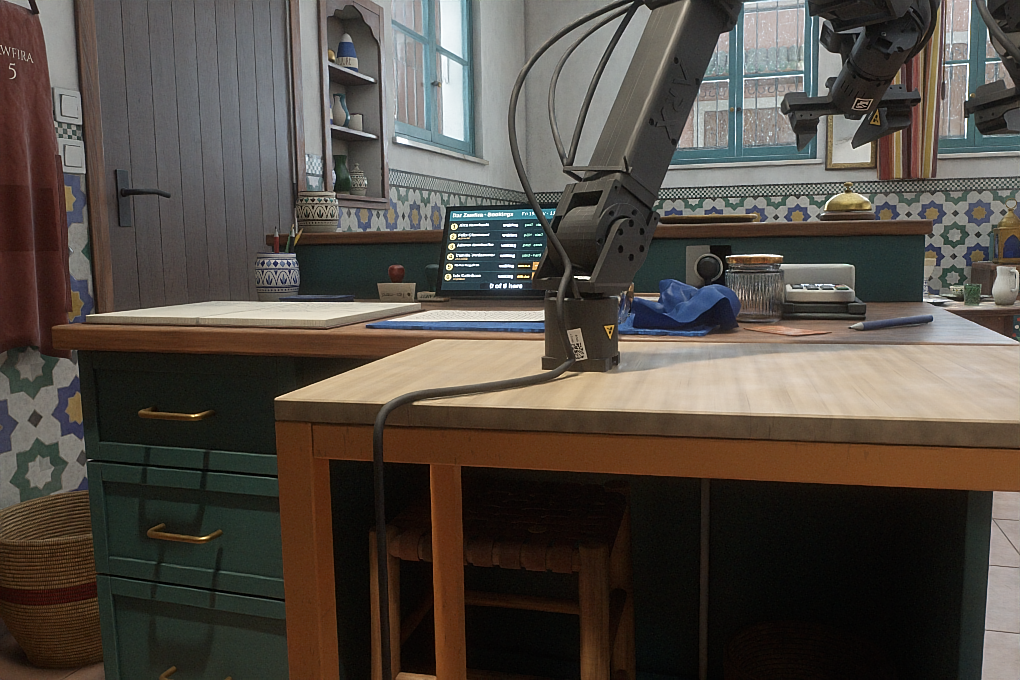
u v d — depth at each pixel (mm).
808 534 1431
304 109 3010
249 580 1168
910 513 1231
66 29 1987
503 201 5224
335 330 1055
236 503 1166
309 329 1074
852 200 1378
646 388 576
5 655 1755
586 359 653
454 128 4895
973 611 886
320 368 1163
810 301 1091
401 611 1434
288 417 564
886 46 888
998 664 1646
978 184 4863
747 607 1479
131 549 1237
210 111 2511
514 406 525
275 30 2827
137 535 1230
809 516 1427
